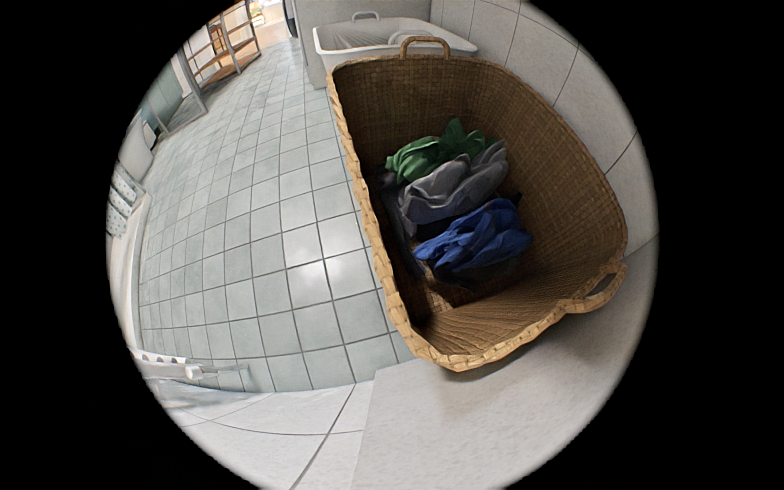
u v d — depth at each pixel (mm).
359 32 559
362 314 450
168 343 378
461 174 342
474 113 461
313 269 489
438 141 355
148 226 553
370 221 169
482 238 274
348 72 314
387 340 428
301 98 776
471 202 362
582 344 112
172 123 936
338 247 509
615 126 164
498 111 407
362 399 273
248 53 1394
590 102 203
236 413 203
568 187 290
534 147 346
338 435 154
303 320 443
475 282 431
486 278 411
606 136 203
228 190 589
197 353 385
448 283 382
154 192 632
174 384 278
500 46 359
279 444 125
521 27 240
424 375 267
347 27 527
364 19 507
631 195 180
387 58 305
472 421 101
